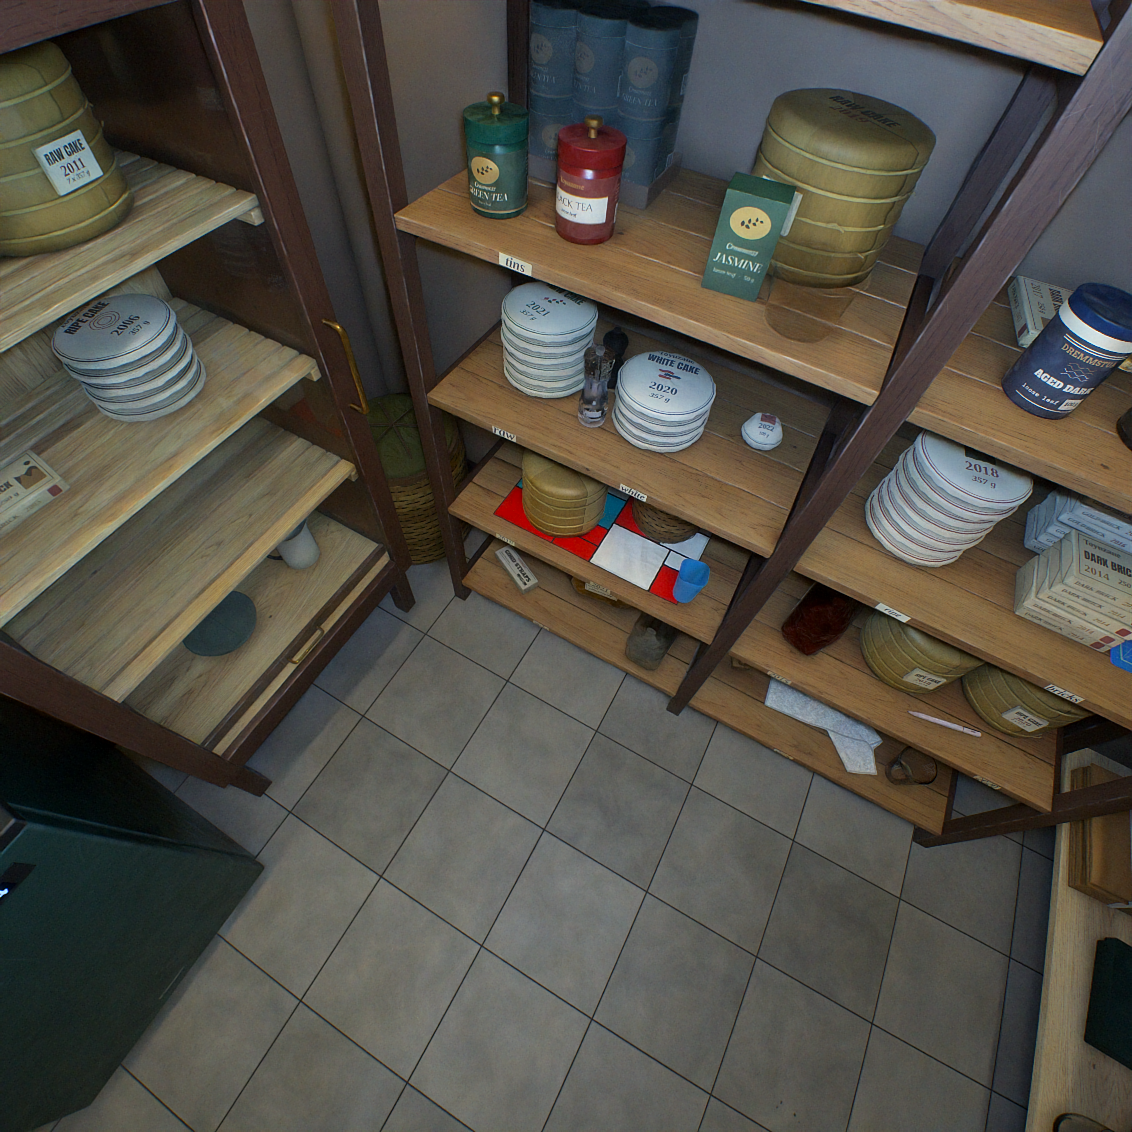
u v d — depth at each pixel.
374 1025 1.206
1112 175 0.678
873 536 0.955
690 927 1.346
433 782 1.495
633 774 1.537
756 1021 1.247
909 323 0.761
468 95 1.021
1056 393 0.605
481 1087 1.158
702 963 1.306
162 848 0.930
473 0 0.895
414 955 1.283
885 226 0.682
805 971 1.305
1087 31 0.373
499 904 1.351
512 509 1.390
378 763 1.513
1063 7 0.418
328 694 1.608
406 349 1.004
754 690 1.551
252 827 1.407
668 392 0.964
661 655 1.456
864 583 0.901
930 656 1.057
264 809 1.432
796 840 1.465
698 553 1.350
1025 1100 1.177
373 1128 1.109
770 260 0.671
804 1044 1.227
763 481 1.007
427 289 1.449
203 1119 1.094
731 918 1.360
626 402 0.971
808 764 1.448
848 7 0.414
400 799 1.467
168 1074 1.129
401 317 0.947
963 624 0.870
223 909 1.205
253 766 1.487
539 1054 1.196
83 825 0.780
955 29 0.394
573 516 1.274
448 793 1.483
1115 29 0.351
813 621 1.114
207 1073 1.136
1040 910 1.394
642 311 0.714
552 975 1.278
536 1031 1.218
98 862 0.797
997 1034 1.246
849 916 1.373
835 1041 1.232
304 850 1.387
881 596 0.889
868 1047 1.227
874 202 0.645
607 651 1.590
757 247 0.665
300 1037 1.184
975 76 0.678
